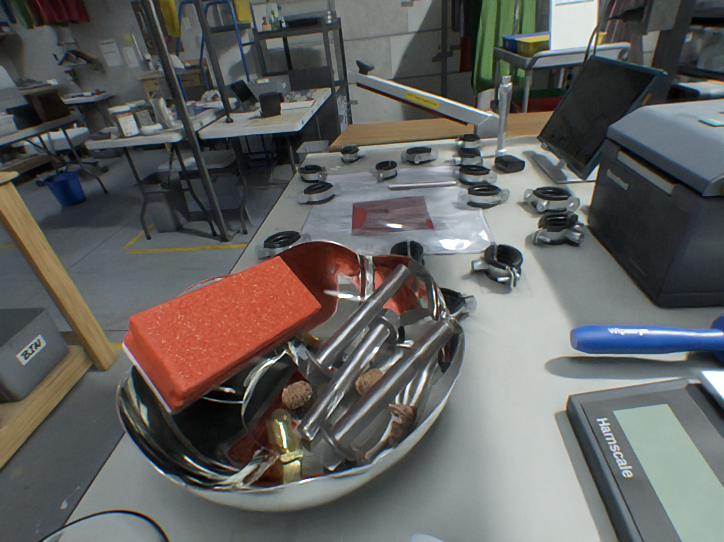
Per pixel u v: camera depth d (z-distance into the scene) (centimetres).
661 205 39.8
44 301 227.0
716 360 35.2
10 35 479.9
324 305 42.4
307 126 345.7
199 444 30.3
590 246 53.0
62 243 294.3
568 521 25.8
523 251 53.7
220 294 32.5
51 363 152.2
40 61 493.3
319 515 27.8
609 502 25.6
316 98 279.9
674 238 38.1
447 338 28.9
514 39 237.8
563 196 60.7
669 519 23.2
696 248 37.1
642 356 36.5
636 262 44.7
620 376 34.9
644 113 47.2
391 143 106.6
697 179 35.1
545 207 60.7
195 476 26.6
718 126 39.1
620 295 44.0
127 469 32.5
